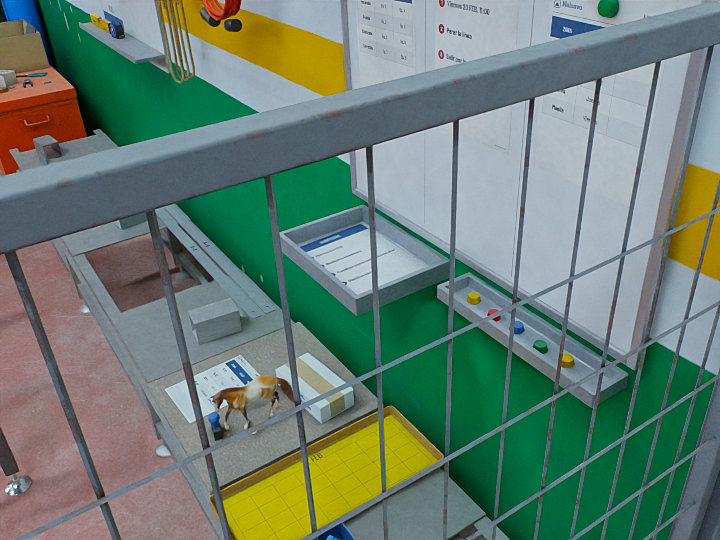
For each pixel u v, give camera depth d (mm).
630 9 912
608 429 1246
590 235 1105
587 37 352
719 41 399
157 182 245
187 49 2480
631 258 1050
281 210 2228
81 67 4208
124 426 2392
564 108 1063
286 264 2351
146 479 309
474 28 1173
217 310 2115
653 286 1027
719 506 767
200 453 321
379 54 1438
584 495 1370
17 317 2995
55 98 3814
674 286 1019
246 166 262
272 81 1963
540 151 1137
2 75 3874
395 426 1759
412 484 1609
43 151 3434
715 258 946
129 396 2523
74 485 2177
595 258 1113
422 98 295
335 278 1451
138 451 2288
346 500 1568
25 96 3748
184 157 246
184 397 1886
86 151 3535
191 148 247
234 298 2303
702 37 389
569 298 445
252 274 2704
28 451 2312
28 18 4638
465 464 1745
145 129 3379
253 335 2131
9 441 2356
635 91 947
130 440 2333
